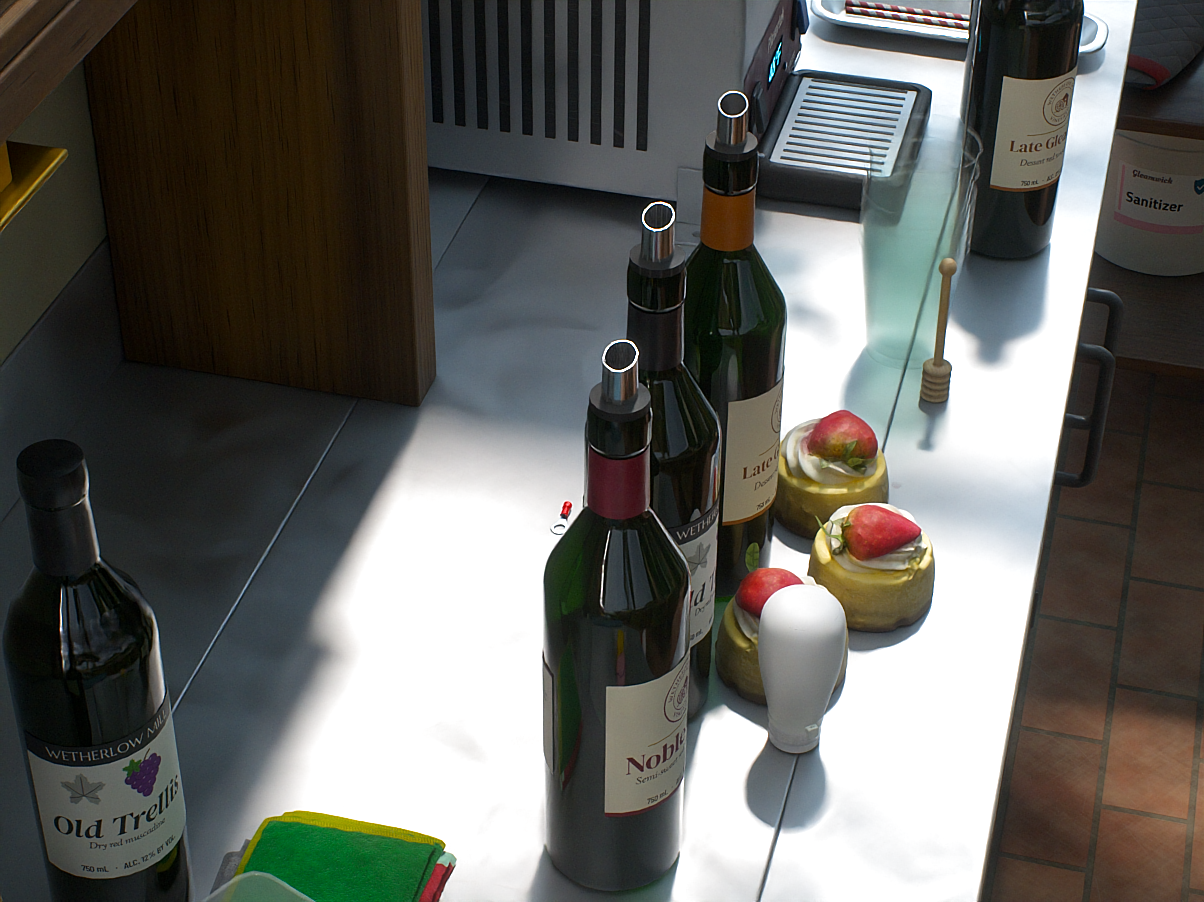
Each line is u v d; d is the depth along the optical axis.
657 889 1.259
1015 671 1.399
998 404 1.616
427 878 1.247
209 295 1.596
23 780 1.321
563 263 1.756
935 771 1.332
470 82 1.778
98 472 1.549
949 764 1.336
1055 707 2.679
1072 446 3.076
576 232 1.792
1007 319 1.700
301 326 1.591
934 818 1.302
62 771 1.135
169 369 1.643
